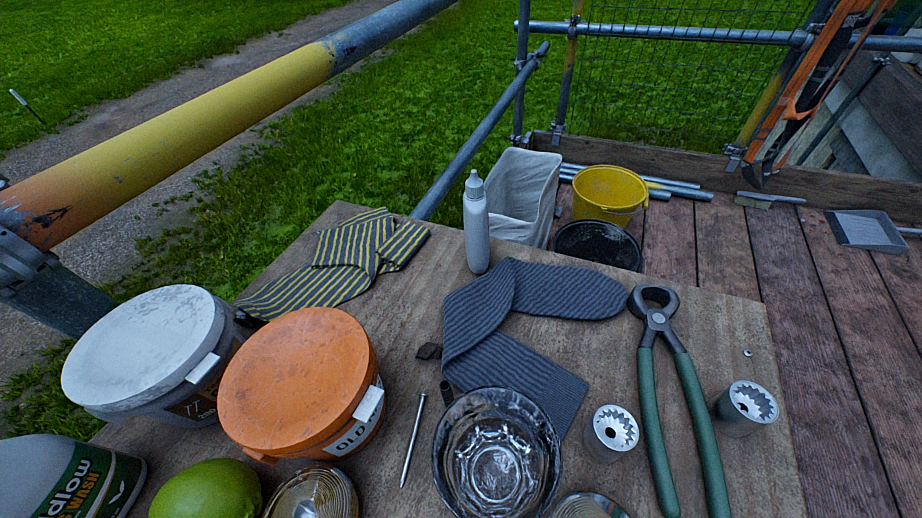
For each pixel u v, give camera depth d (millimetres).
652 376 313
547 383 325
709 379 324
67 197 269
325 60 466
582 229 1365
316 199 5997
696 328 361
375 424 294
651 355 326
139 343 272
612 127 7077
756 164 1656
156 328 281
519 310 381
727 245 1554
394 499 274
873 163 2241
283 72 418
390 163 6711
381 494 277
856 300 1327
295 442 214
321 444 230
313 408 230
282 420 225
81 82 10936
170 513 225
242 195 6259
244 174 6768
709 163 1734
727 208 1721
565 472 280
